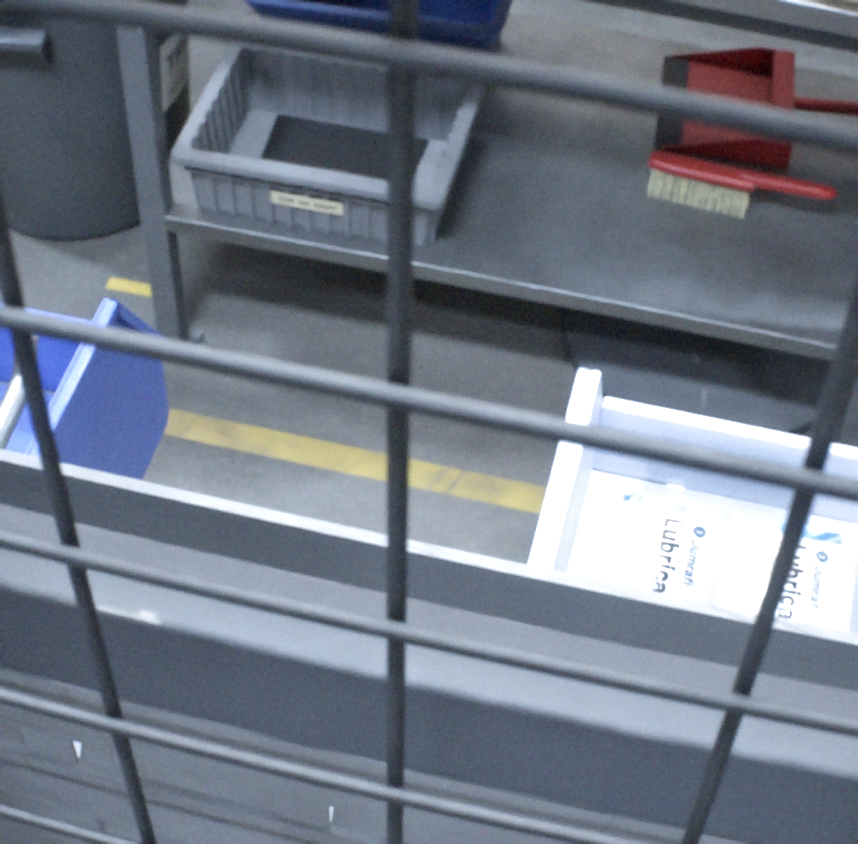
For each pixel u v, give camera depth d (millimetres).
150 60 2263
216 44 3220
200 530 376
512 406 2645
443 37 2518
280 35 162
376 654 323
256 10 2557
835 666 356
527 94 2669
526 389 2668
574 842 272
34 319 205
